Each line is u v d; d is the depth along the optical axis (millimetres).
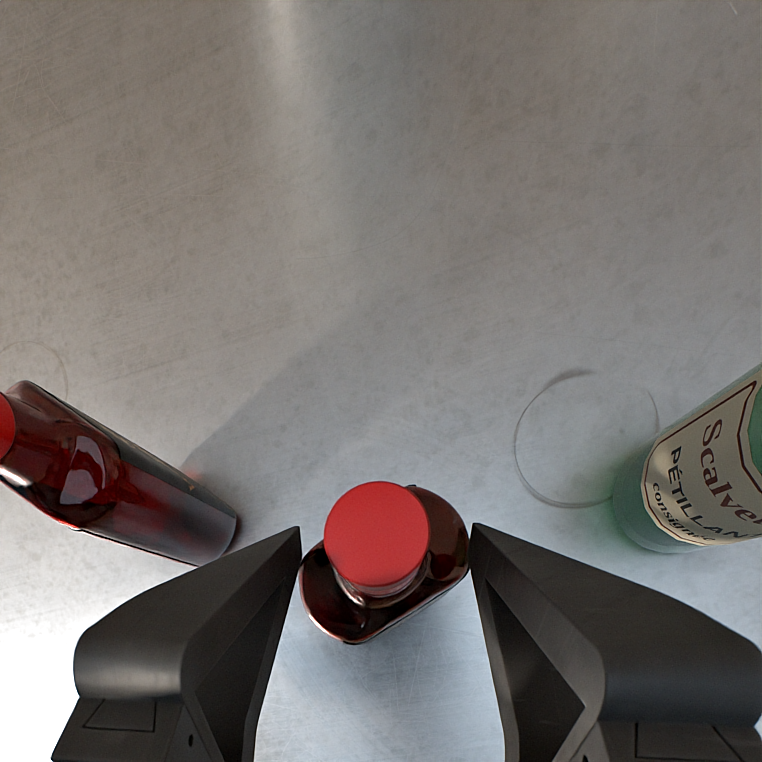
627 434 234
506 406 242
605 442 236
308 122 242
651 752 66
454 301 240
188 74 249
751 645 66
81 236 269
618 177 222
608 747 67
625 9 216
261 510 271
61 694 311
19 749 323
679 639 69
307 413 260
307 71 239
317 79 239
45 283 276
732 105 214
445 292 240
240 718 113
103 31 254
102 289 271
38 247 274
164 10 248
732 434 155
